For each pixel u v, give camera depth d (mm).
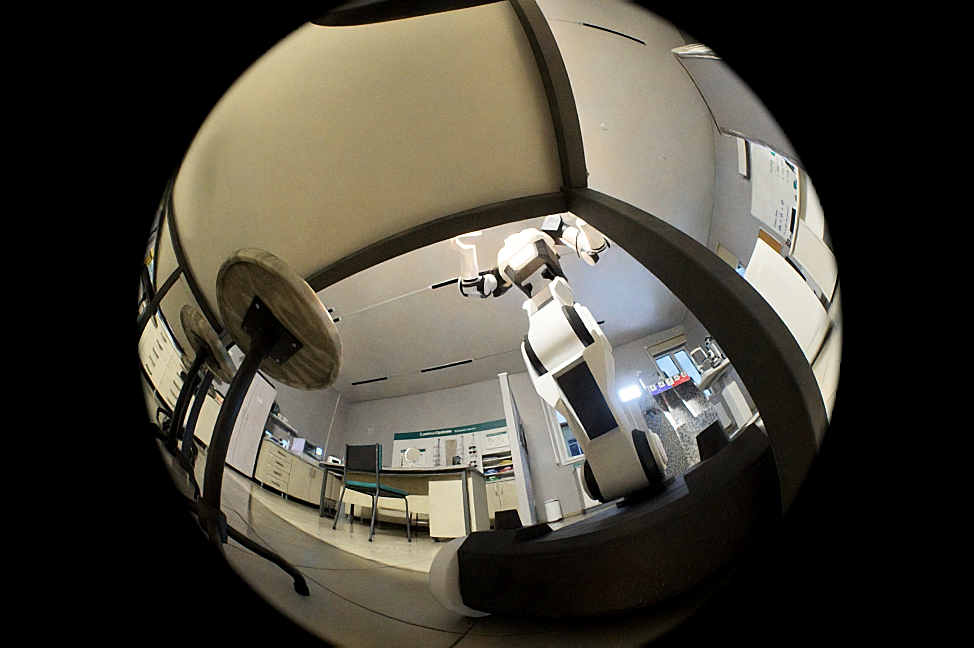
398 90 229
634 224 208
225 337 366
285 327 293
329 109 210
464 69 217
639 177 2251
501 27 132
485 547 224
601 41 744
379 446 1492
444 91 249
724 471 94
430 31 126
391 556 592
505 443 3743
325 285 437
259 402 2176
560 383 485
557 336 486
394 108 257
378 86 210
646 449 327
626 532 130
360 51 121
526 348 550
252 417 1917
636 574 82
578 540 161
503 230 2789
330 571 205
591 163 2183
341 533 848
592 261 847
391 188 374
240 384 192
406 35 121
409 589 253
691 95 907
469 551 226
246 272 206
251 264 201
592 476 369
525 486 1978
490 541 235
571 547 156
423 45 155
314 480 2540
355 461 1434
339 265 412
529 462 3421
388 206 399
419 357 4238
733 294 95
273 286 238
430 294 3332
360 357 4093
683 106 1172
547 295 749
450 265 3054
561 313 500
